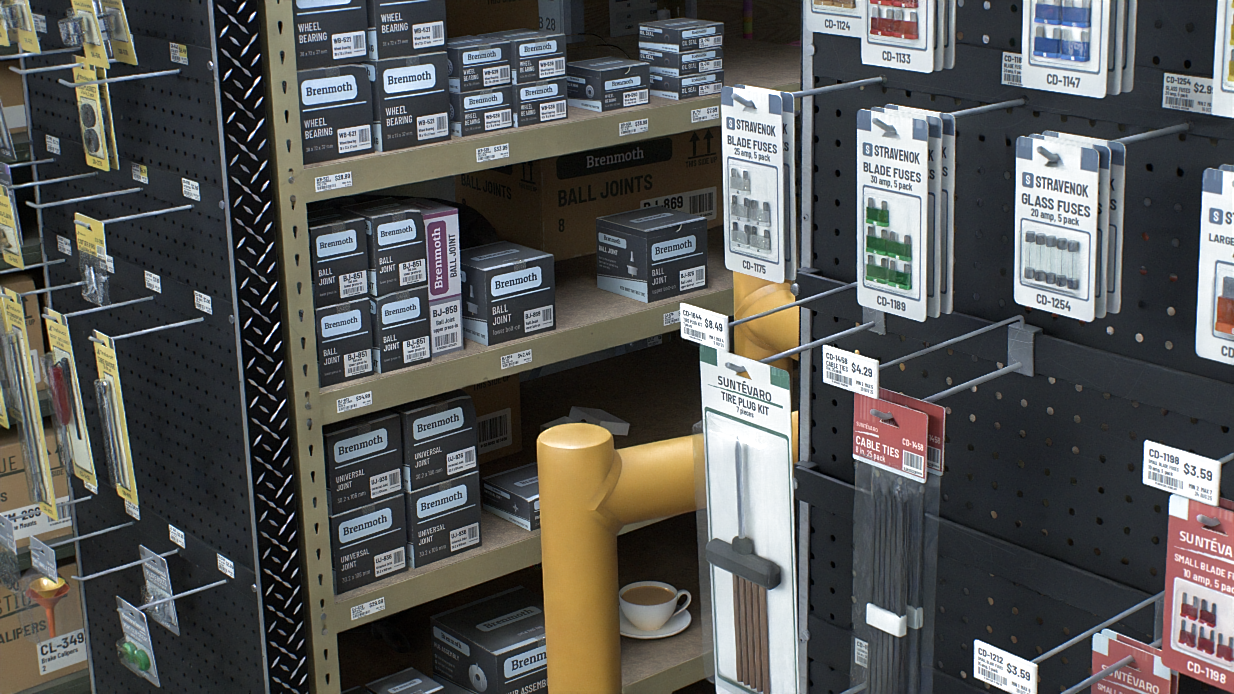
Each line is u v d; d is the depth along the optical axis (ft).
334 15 8.255
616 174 10.762
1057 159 4.086
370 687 9.459
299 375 8.456
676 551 11.878
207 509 8.852
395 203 8.841
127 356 9.186
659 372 11.997
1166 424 4.621
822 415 5.542
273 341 8.322
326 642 8.865
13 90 11.239
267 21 7.979
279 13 8.007
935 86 4.938
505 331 9.217
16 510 11.594
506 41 8.911
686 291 9.969
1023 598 5.091
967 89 4.858
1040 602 5.048
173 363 8.809
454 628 9.971
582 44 11.482
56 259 9.603
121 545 9.720
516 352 9.228
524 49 8.955
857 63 5.130
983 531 5.152
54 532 11.777
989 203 4.901
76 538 9.309
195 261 8.423
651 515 6.604
